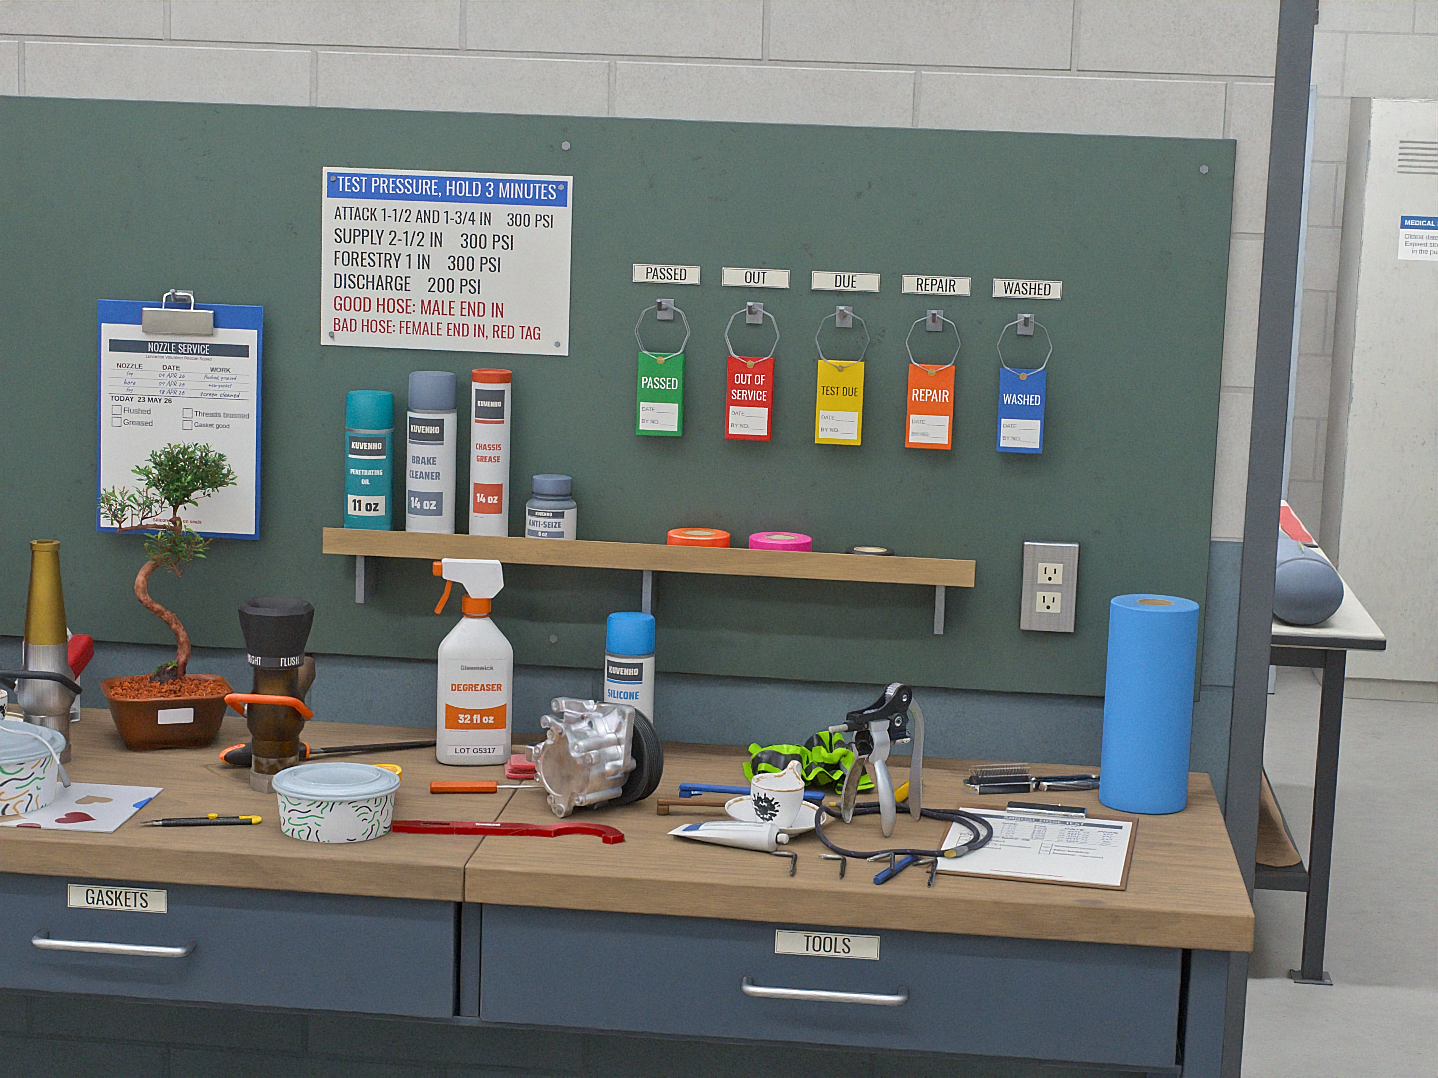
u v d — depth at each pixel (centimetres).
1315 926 556.2
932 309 355.7
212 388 364.4
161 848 312.4
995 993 308.0
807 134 353.7
